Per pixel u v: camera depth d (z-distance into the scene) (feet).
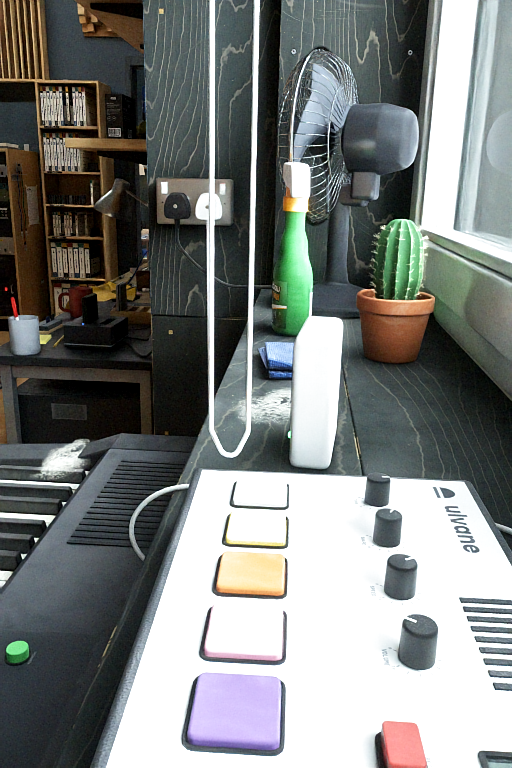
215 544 0.997
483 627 0.819
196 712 0.665
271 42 3.940
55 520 1.867
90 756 0.767
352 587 0.898
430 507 1.127
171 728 0.660
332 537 1.024
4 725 1.156
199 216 4.036
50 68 17.042
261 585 0.877
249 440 1.717
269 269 4.344
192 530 1.035
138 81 33.576
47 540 1.751
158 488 2.054
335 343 1.454
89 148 5.192
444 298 2.837
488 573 0.938
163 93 4.070
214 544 0.997
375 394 2.119
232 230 4.286
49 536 1.771
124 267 18.447
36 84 16.120
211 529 1.040
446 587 0.903
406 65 3.751
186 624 0.815
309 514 1.094
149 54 4.010
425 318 2.450
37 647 1.350
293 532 1.036
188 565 0.941
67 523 1.840
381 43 3.728
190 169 4.193
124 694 0.704
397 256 2.387
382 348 2.473
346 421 1.872
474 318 2.331
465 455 1.653
